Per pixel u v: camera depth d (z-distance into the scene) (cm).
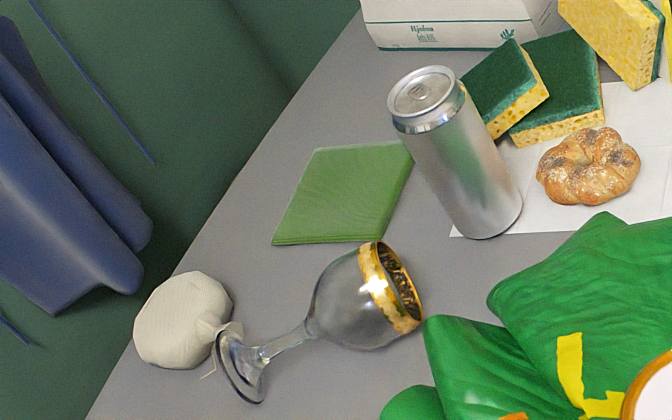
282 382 80.0
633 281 73.1
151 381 84.4
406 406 69.7
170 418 80.9
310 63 141.1
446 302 80.6
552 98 88.7
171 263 131.9
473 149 75.7
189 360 82.1
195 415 80.4
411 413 69.2
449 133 73.1
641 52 85.1
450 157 74.8
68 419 116.7
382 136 96.6
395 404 70.0
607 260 75.0
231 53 136.2
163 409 81.8
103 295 120.6
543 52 93.4
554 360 66.2
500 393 65.9
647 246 75.5
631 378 66.1
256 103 143.2
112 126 117.7
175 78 126.8
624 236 76.8
